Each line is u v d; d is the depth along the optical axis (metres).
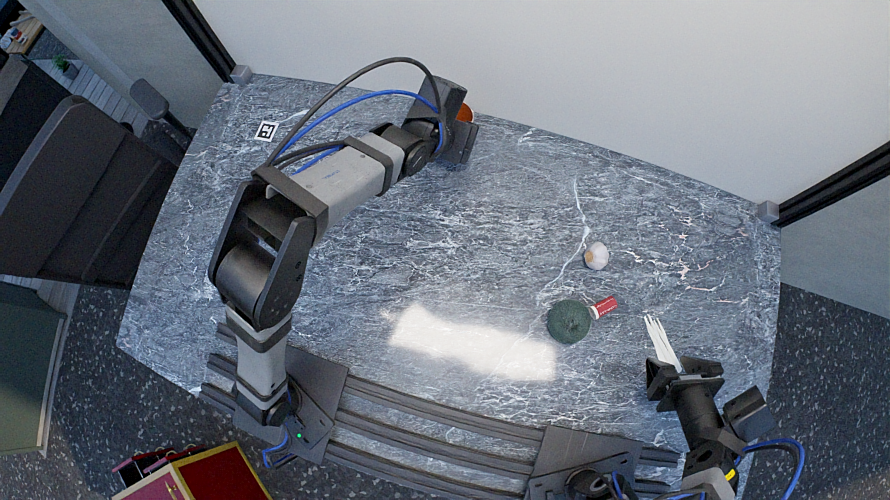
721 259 0.716
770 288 0.694
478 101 0.772
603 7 0.457
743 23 0.379
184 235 0.748
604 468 0.572
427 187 0.766
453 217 0.749
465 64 0.671
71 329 1.456
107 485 1.235
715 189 0.760
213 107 0.840
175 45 1.029
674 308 0.691
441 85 0.513
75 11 0.862
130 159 0.754
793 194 0.656
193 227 0.753
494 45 0.603
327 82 0.841
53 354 1.374
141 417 1.349
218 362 0.645
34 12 0.862
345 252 0.733
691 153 0.689
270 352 0.402
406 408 0.625
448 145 0.627
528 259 0.724
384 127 0.504
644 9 0.433
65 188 0.577
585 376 0.663
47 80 1.107
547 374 0.666
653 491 0.571
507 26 0.552
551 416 0.644
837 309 1.426
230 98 0.845
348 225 0.748
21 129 1.047
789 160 0.572
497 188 0.764
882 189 0.657
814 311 1.432
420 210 0.753
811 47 0.351
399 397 0.631
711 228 0.735
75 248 0.707
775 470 1.231
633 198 0.755
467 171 0.774
